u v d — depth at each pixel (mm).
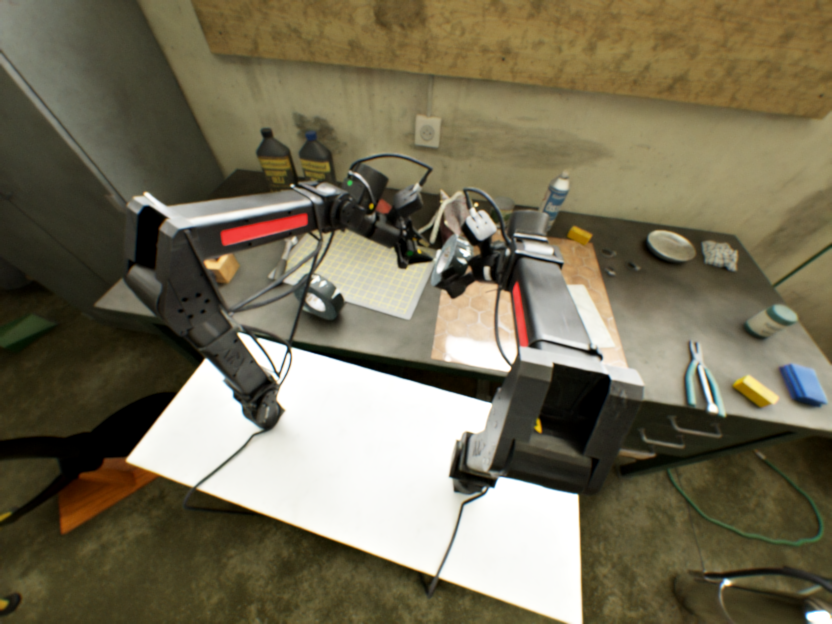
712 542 1247
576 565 487
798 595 809
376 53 837
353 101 972
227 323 389
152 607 1064
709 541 1248
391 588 1125
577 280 911
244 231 346
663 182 1010
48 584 1085
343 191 453
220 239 326
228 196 1102
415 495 538
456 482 516
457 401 647
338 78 926
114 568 1122
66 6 689
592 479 220
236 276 867
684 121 865
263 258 915
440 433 605
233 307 357
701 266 976
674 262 959
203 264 302
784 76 732
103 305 786
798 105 770
